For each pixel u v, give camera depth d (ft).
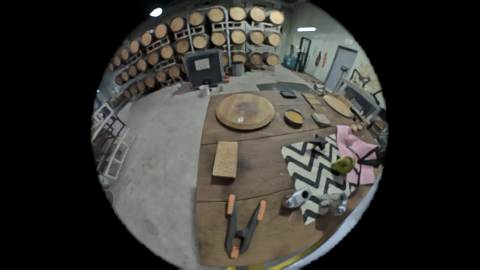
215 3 6.421
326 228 0.346
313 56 9.600
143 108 7.399
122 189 2.088
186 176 3.090
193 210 2.286
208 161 0.881
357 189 0.456
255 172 0.798
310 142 0.842
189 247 1.364
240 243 0.403
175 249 1.186
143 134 4.653
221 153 0.836
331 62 7.034
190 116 5.468
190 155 3.704
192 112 5.736
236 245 0.392
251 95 1.557
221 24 6.445
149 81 8.891
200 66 6.279
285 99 1.606
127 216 1.348
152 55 6.406
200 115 5.460
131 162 3.210
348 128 0.892
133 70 6.519
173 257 0.934
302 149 0.910
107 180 1.893
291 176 0.737
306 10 5.154
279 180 0.731
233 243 0.404
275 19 5.556
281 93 1.708
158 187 2.647
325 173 0.691
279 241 0.384
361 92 3.780
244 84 8.353
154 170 3.117
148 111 6.693
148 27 6.031
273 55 9.458
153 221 1.683
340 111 1.328
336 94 6.184
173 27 4.844
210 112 1.397
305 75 11.309
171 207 2.230
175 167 3.308
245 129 1.092
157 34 4.696
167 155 3.672
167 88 10.392
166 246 1.166
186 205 2.371
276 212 0.554
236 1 6.227
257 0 6.538
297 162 0.820
